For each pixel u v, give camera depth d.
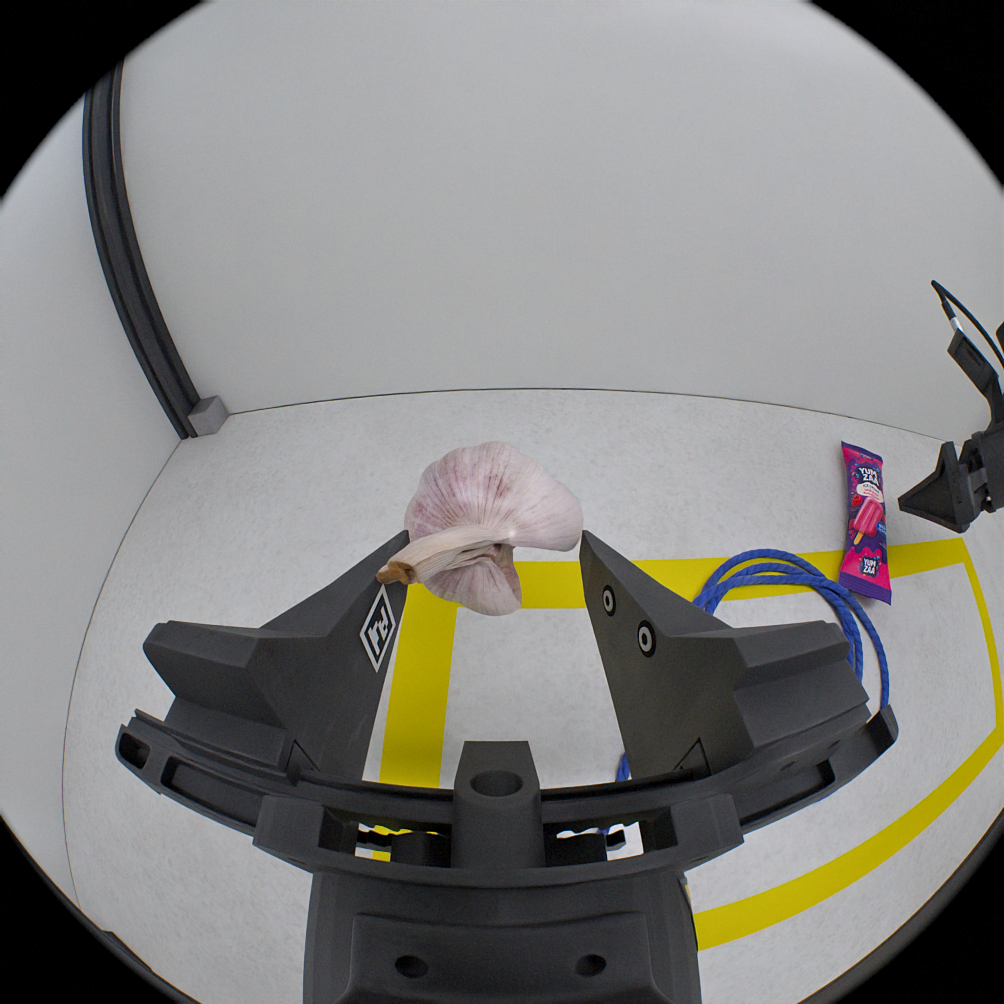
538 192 0.246
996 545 0.213
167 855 0.115
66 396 0.199
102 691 0.194
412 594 0.264
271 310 0.326
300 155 0.201
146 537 0.309
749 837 0.141
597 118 0.186
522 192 0.247
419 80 0.159
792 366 0.340
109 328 0.242
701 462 0.328
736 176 0.201
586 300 0.323
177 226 0.221
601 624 0.107
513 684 0.223
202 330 0.331
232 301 0.310
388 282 0.314
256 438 0.391
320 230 0.266
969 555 0.220
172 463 0.384
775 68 0.087
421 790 0.055
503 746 0.054
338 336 0.357
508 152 0.218
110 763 0.151
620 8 0.082
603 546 0.113
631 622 0.088
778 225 0.226
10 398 0.112
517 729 0.206
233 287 0.297
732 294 0.294
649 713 0.078
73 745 0.144
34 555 0.164
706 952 0.088
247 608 0.259
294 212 0.247
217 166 0.184
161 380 0.334
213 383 0.392
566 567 0.272
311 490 0.332
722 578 0.256
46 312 0.132
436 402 0.398
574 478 0.322
